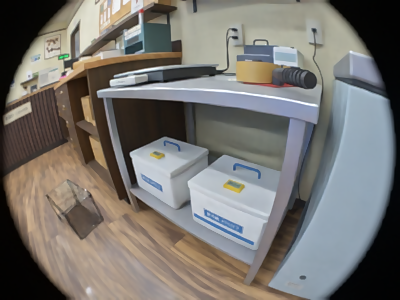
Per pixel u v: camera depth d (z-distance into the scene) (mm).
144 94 449
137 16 907
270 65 358
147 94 441
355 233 235
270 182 570
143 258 691
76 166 1482
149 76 538
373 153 184
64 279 477
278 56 509
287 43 632
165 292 535
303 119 230
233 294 515
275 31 638
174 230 856
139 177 864
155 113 1025
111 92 574
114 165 889
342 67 242
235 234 558
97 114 743
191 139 1211
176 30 979
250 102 278
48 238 681
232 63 861
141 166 798
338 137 258
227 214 544
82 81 1141
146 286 555
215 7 751
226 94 300
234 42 774
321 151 726
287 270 408
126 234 819
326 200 276
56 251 617
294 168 287
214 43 870
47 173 1359
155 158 768
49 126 1810
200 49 941
